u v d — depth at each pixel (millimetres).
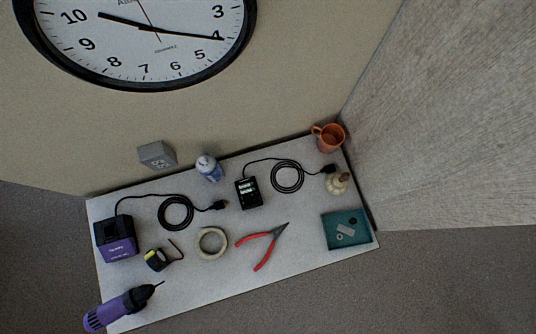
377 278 1776
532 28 323
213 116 721
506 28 351
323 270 1784
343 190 982
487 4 365
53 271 1766
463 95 445
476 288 1769
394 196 768
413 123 590
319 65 640
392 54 589
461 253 1817
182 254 933
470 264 1802
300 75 657
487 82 398
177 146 833
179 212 969
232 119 771
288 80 662
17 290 1738
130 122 627
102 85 425
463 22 406
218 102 661
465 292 1763
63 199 1871
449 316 1730
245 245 946
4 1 311
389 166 745
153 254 867
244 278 922
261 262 915
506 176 413
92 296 1735
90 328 711
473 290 1766
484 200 467
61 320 1702
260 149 1025
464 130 464
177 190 987
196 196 983
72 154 686
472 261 1806
